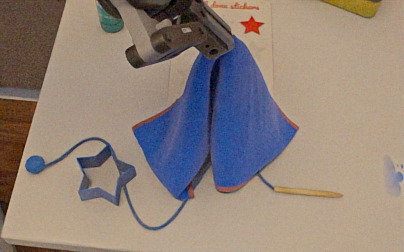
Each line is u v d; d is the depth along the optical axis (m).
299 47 0.530
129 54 0.273
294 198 0.452
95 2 0.509
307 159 0.470
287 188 0.452
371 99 0.501
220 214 0.445
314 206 0.449
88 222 0.440
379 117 0.492
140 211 0.445
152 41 0.267
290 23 0.544
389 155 0.473
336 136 0.482
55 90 0.502
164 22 0.276
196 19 0.320
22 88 1.352
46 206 0.446
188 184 0.454
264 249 0.431
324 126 0.487
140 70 0.514
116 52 0.524
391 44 0.533
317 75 0.514
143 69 0.515
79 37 0.533
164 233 0.436
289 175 0.463
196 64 0.379
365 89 0.507
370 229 0.440
